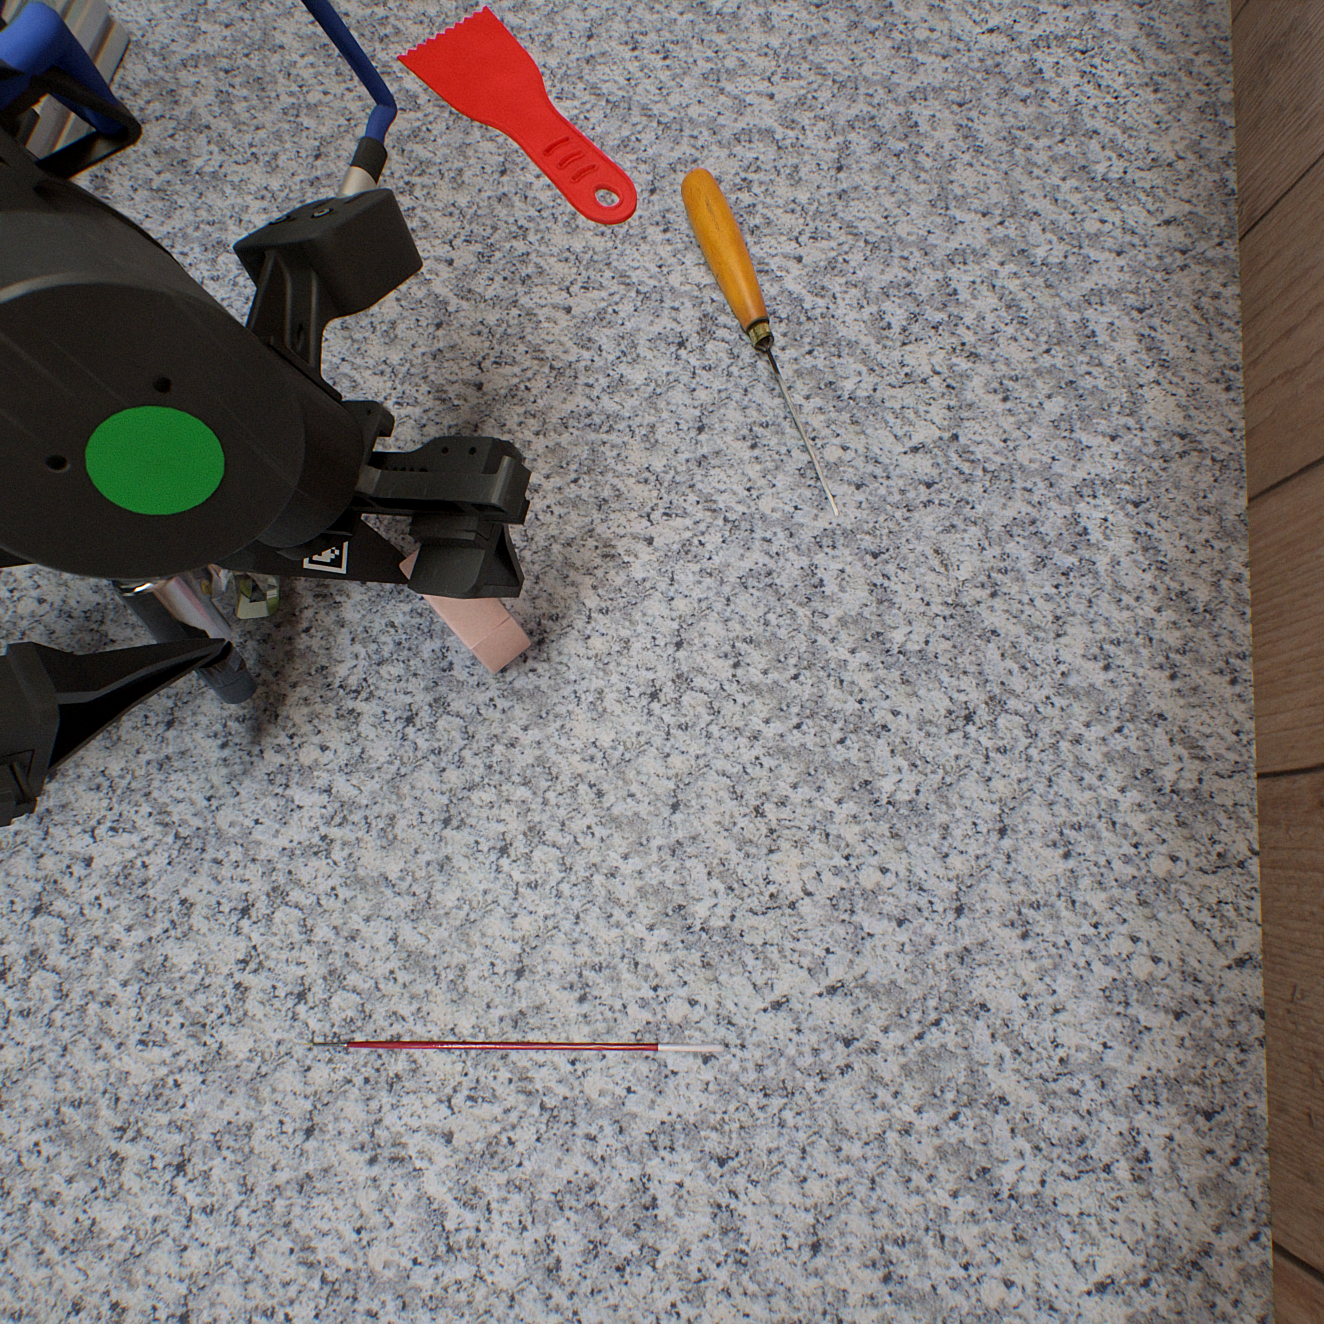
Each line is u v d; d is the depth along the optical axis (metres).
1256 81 0.436
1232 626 0.369
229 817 0.351
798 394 0.406
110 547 0.141
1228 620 0.370
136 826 0.350
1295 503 0.354
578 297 0.423
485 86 0.462
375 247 0.237
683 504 0.389
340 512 0.238
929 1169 0.310
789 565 0.380
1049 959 0.330
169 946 0.336
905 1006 0.326
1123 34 0.469
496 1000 0.329
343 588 0.380
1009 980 0.328
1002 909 0.336
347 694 0.365
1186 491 0.388
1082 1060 0.320
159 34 0.479
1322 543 0.334
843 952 0.332
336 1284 0.302
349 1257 0.304
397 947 0.335
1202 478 0.390
